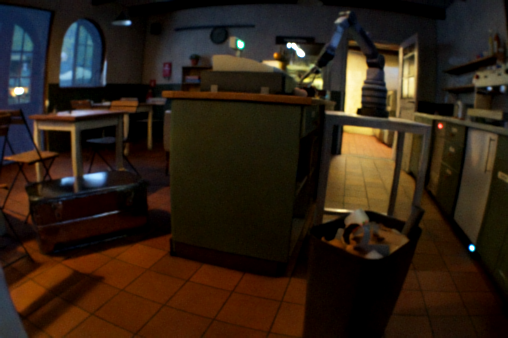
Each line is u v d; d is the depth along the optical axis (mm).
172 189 1692
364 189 3422
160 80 6302
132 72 6067
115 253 1713
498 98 1973
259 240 1601
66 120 2210
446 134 2624
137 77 6264
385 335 1132
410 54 4329
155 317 1210
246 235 1615
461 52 3502
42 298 1149
